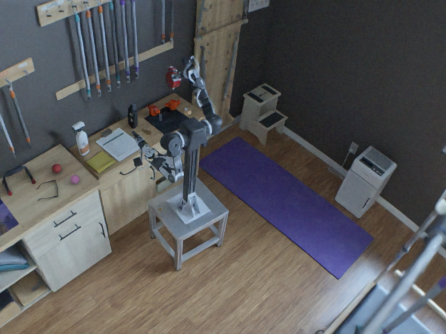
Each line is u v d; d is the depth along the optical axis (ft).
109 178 8.844
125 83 8.829
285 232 10.908
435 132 8.796
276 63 11.689
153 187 10.370
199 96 7.912
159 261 10.363
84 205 8.223
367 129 10.513
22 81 6.926
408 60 8.260
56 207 7.656
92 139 9.103
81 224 8.590
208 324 9.436
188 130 7.228
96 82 8.012
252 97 11.999
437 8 6.866
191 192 8.876
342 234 10.916
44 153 8.479
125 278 10.070
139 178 9.657
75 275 9.810
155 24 8.146
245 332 9.335
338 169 12.243
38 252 8.161
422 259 2.482
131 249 10.547
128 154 8.819
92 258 9.845
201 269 10.257
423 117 8.846
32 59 6.743
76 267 9.599
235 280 10.099
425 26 7.367
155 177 10.117
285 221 11.116
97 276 10.083
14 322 9.317
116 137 9.127
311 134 12.357
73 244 8.875
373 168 9.906
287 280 10.121
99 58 7.813
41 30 6.437
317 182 12.021
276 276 10.181
